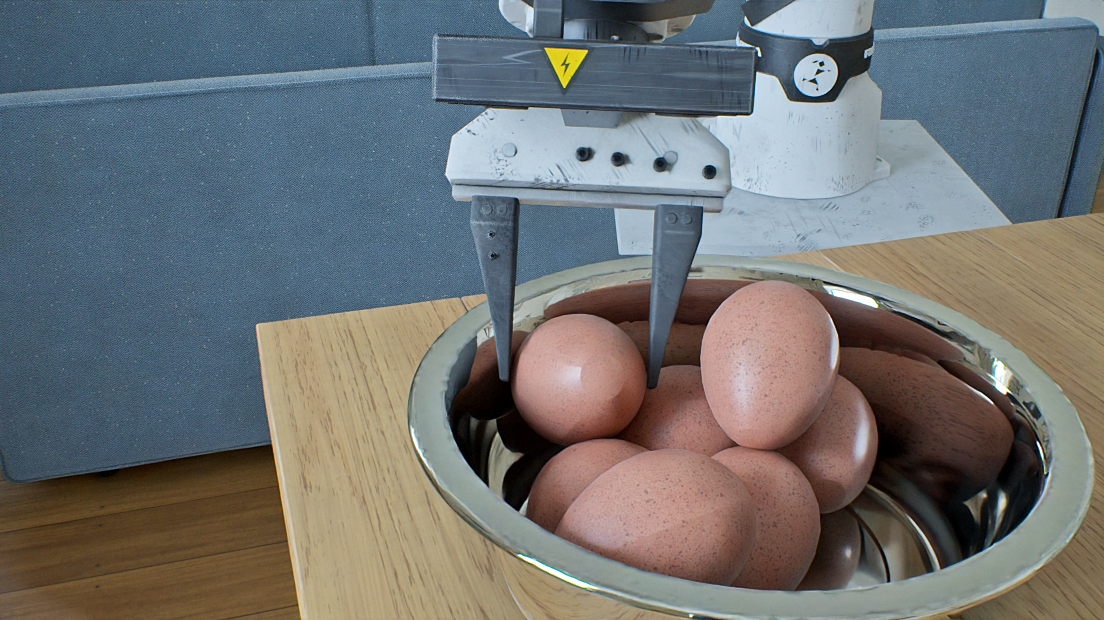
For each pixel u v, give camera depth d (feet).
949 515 1.577
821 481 1.554
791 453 1.578
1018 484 1.388
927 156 3.564
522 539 1.179
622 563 1.148
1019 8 6.447
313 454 1.800
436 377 1.479
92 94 4.771
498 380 1.628
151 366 5.358
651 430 1.605
